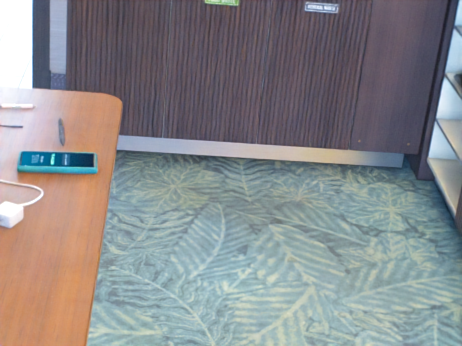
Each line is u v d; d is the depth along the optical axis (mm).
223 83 3969
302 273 3397
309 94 4008
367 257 3537
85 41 3866
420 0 3845
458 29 3789
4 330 1452
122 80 3945
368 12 3859
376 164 4245
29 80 4797
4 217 1713
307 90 3997
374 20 3875
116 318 3055
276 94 4004
